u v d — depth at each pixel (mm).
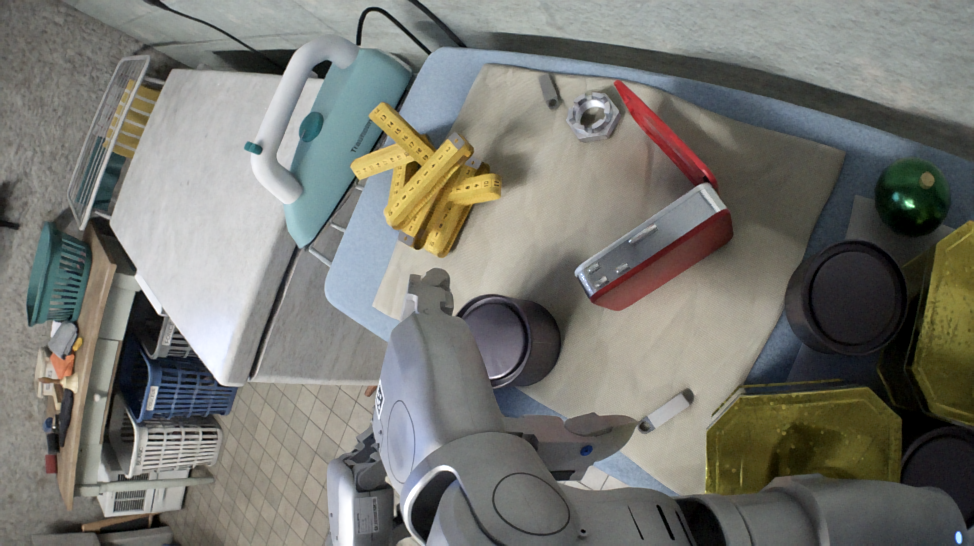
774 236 332
